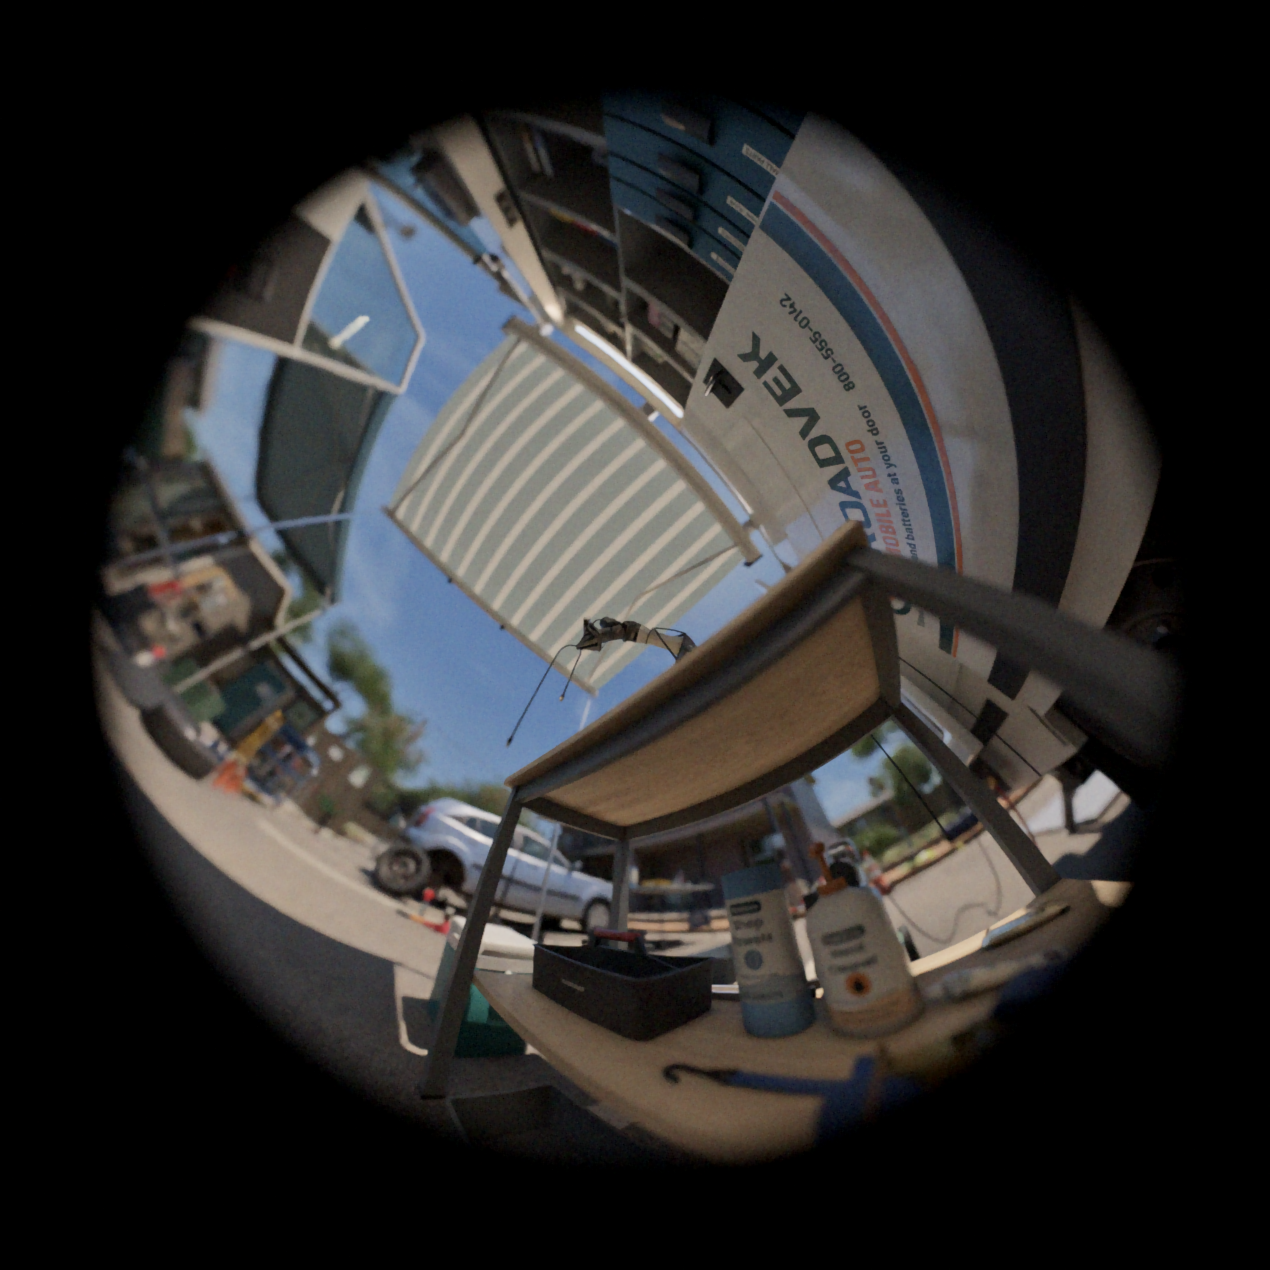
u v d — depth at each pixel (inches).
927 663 24.83
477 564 67.10
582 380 45.30
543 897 28.23
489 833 116.11
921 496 11.44
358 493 50.81
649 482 62.35
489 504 59.26
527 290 20.30
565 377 46.36
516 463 55.26
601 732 18.67
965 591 4.63
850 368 8.51
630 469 60.28
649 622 80.16
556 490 60.16
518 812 22.06
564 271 16.85
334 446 50.44
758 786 22.81
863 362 7.31
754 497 46.42
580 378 44.92
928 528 12.66
